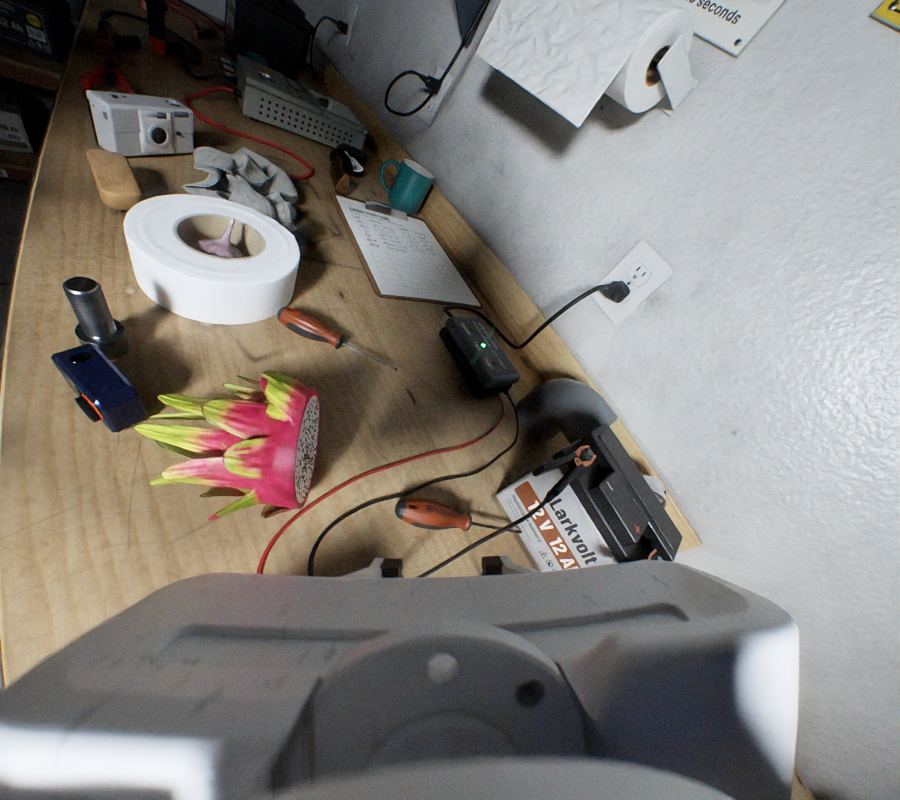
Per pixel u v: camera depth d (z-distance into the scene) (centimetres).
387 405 34.4
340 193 55.1
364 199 59.6
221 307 26.1
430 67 63.2
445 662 6.7
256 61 55.2
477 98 56.5
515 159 53.9
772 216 31.8
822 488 33.0
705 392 41.0
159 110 30.5
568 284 52.3
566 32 31.4
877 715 30.5
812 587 34.7
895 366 26.9
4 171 84.3
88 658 5.0
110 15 46.5
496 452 40.0
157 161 33.5
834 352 30.4
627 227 43.7
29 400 16.1
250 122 52.6
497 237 60.3
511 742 5.2
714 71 31.8
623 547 25.8
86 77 31.3
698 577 9.6
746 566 40.1
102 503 16.1
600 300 48.6
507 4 35.4
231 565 18.7
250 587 9.1
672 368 43.5
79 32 38.2
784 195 30.5
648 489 30.8
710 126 33.7
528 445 44.4
